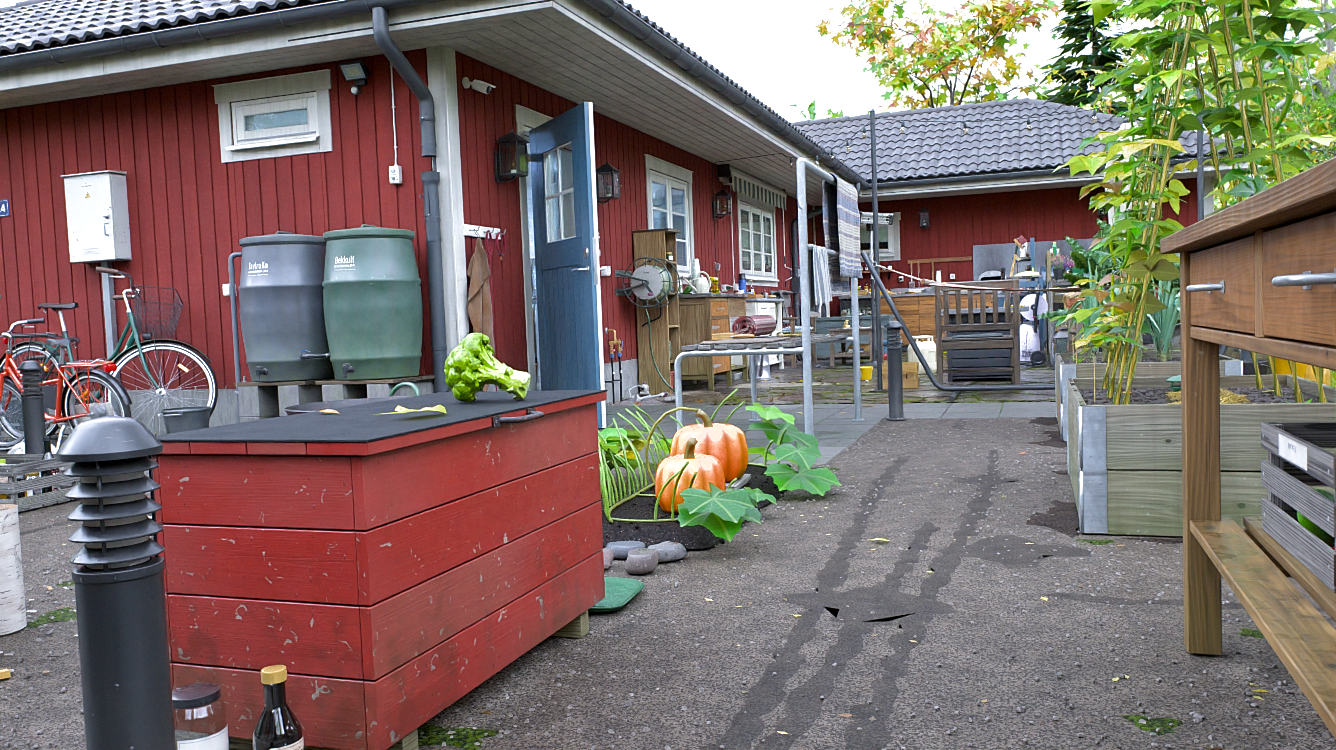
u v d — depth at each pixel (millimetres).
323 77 6746
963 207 16551
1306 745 1642
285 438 1604
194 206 7178
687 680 2043
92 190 7290
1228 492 3016
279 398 6344
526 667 2155
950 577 2725
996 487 4036
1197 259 1926
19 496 4613
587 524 2342
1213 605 2050
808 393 5138
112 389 6380
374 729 1587
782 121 10391
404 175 6608
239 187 7042
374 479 1590
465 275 6629
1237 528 1962
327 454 1567
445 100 6462
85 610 1142
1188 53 3732
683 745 1739
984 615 2391
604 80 7576
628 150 9410
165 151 7230
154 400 7420
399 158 6612
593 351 6645
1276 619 1408
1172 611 2367
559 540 2203
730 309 10310
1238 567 1683
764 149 11091
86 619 1142
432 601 1736
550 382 7396
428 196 6426
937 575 2746
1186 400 2041
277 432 1705
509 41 6420
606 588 2639
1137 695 1881
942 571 2785
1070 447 4038
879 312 8851
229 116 7017
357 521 1572
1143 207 3971
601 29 6359
